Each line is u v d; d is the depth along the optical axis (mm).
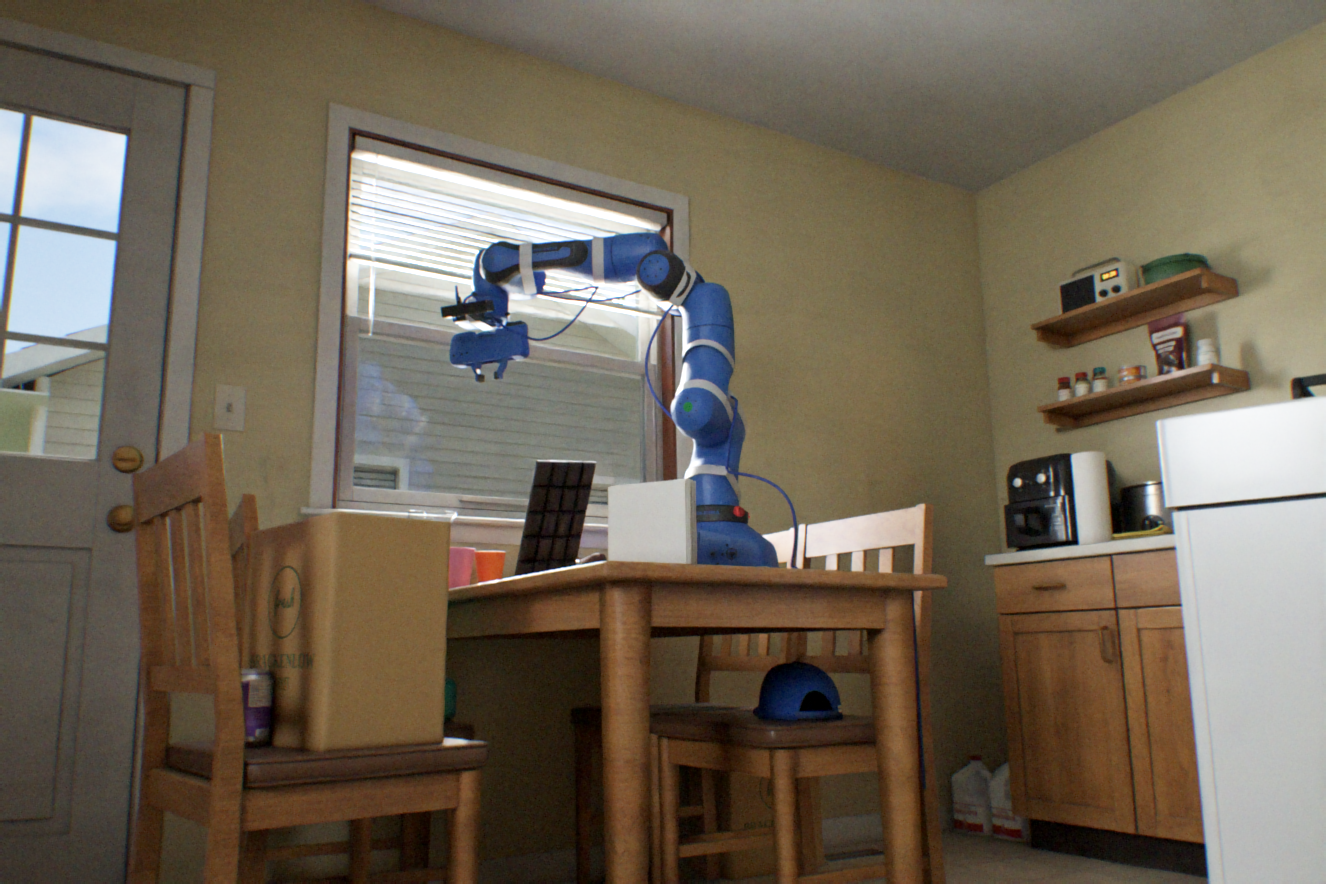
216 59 2651
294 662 1623
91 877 2215
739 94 3394
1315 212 3004
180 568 1573
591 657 2922
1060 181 3801
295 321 2645
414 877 1994
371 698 1582
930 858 2059
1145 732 2809
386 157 2864
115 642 2316
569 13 2959
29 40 2411
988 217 4083
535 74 3151
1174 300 3328
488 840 2682
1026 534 3236
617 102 3296
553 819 2784
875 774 3388
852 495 3543
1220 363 3219
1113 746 2888
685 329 2176
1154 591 2822
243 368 2559
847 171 3792
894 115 3542
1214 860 1037
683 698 3057
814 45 3130
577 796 2648
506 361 2401
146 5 2580
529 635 2734
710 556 2038
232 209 2610
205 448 1439
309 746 1548
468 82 3025
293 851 2266
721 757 2063
